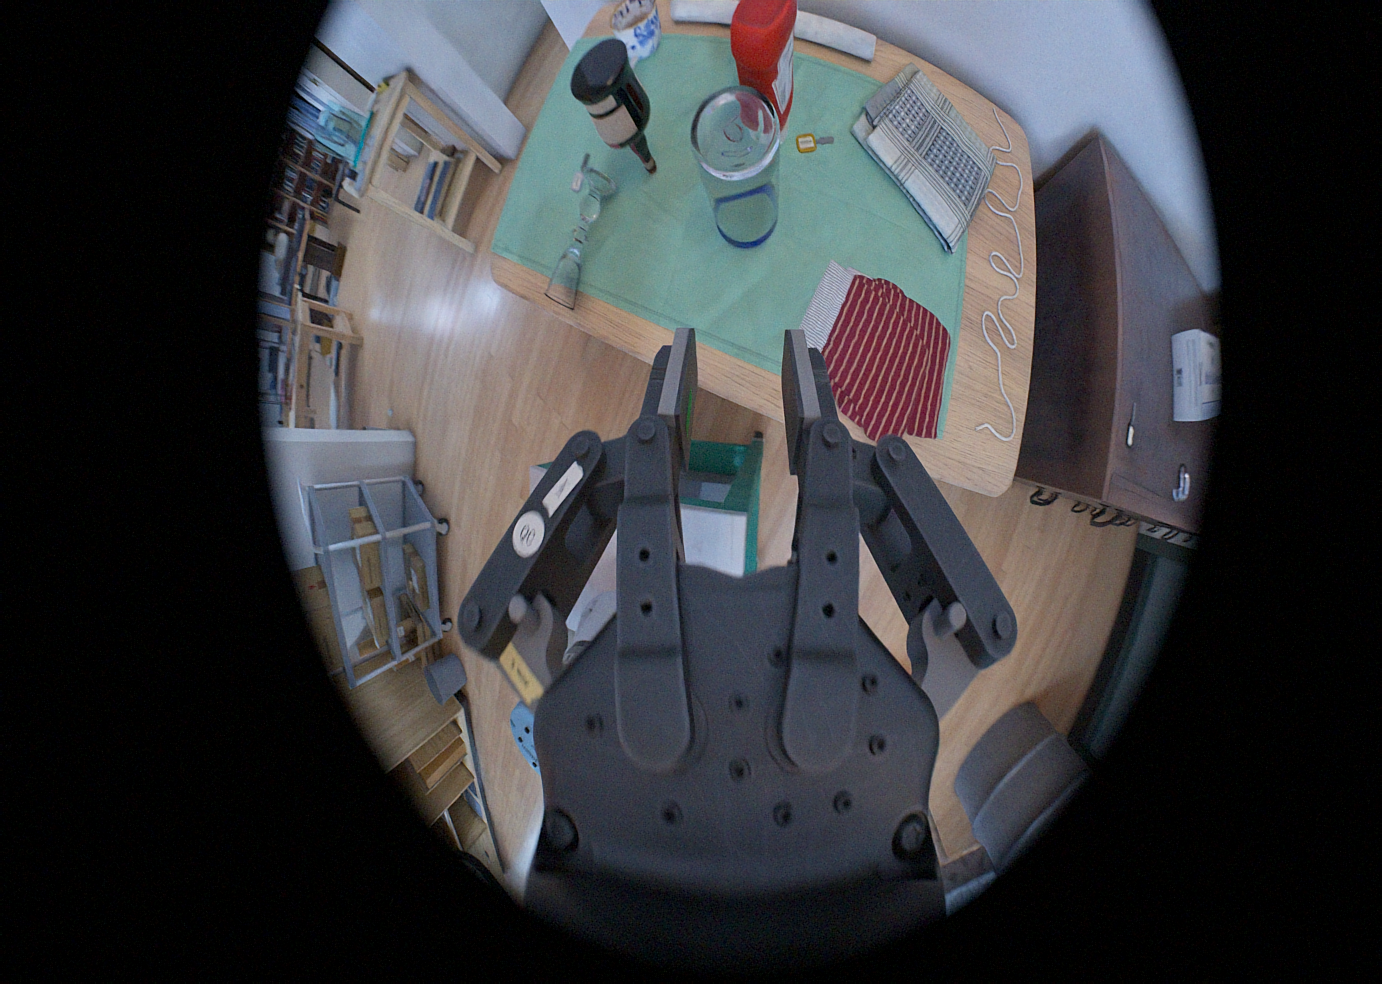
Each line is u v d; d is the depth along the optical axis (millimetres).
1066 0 147
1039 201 404
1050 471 296
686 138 389
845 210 356
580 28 545
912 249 342
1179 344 149
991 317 321
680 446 95
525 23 1342
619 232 385
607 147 404
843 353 333
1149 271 190
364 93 865
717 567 346
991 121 346
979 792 538
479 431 1213
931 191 321
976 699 805
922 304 334
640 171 391
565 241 395
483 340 1260
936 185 321
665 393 94
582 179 400
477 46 1079
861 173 358
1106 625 656
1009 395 308
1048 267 372
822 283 347
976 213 337
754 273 359
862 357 328
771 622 52
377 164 606
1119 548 720
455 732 871
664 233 377
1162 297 179
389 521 1017
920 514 65
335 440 650
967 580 51
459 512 1189
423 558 1036
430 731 641
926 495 68
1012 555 885
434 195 1137
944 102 339
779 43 225
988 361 317
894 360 323
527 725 147
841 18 399
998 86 334
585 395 1159
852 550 56
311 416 1922
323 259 1567
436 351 1314
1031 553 866
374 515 713
